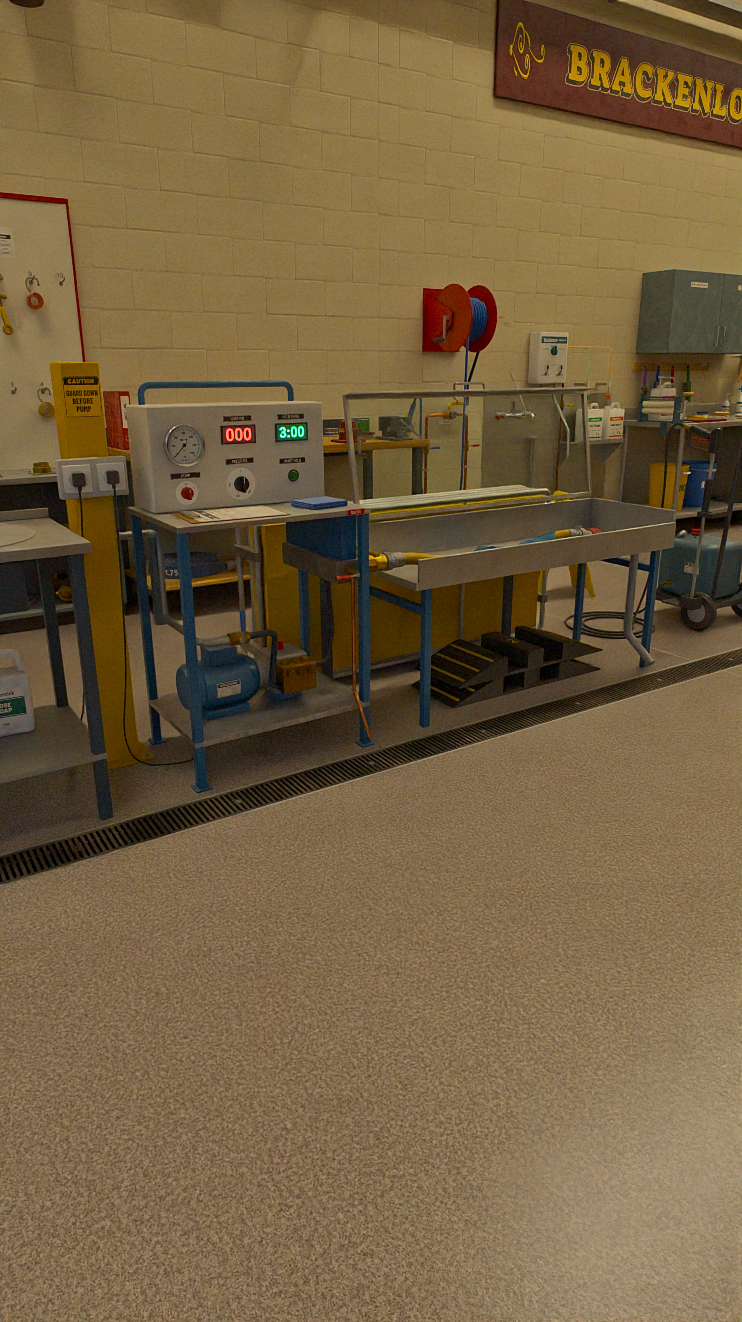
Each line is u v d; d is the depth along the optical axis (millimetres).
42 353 4417
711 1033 1698
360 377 5493
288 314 5114
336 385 5415
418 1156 1436
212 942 1981
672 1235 1302
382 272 5378
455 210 5543
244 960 1920
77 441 2557
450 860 2308
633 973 1869
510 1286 1231
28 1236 1308
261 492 2822
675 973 1868
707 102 6440
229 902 2131
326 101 4893
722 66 6426
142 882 2218
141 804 2621
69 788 2726
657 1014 1750
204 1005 1784
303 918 2066
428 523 3496
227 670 2816
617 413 6581
